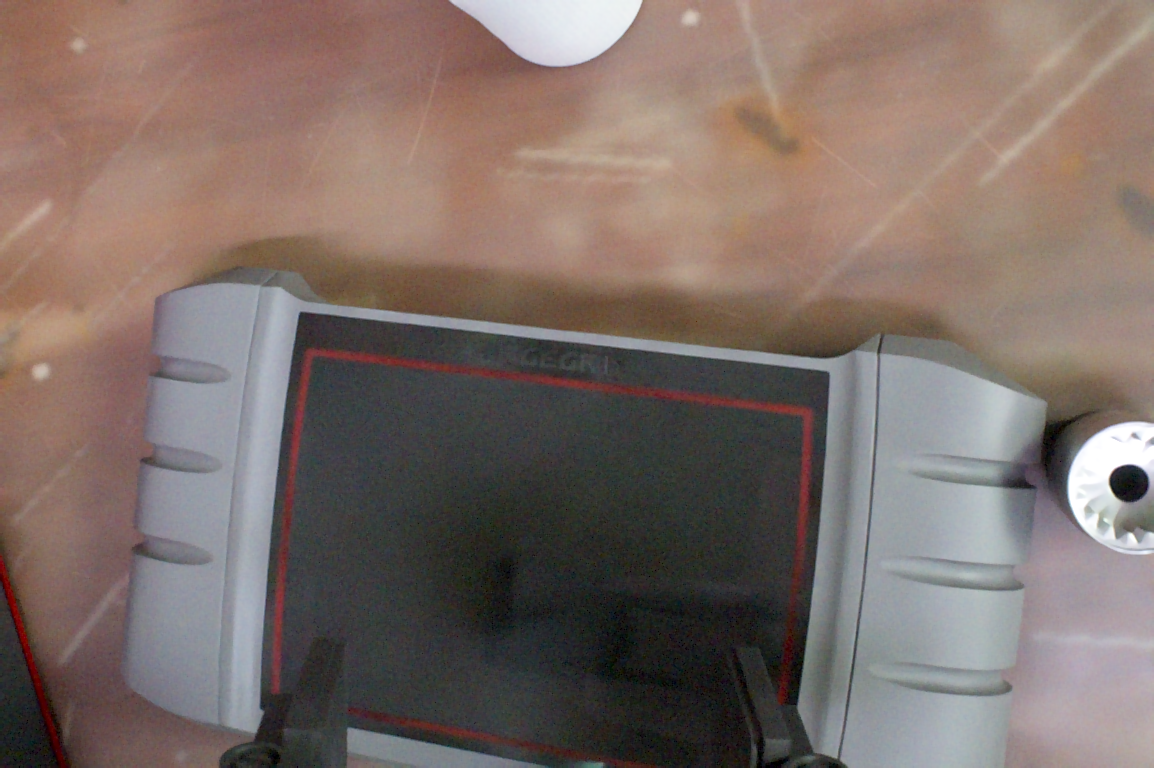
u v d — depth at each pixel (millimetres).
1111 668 335
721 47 358
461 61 376
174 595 358
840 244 350
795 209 353
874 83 348
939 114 344
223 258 396
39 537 413
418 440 342
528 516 334
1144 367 332
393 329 343
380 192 383
